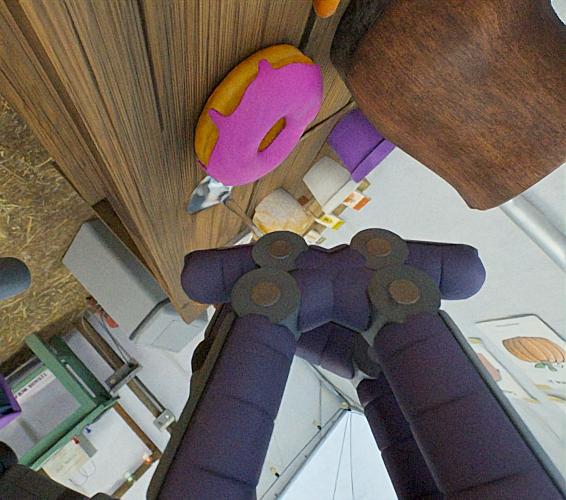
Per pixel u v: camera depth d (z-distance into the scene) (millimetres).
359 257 102
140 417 2754
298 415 3074
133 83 138
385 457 109
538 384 1032
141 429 2714
